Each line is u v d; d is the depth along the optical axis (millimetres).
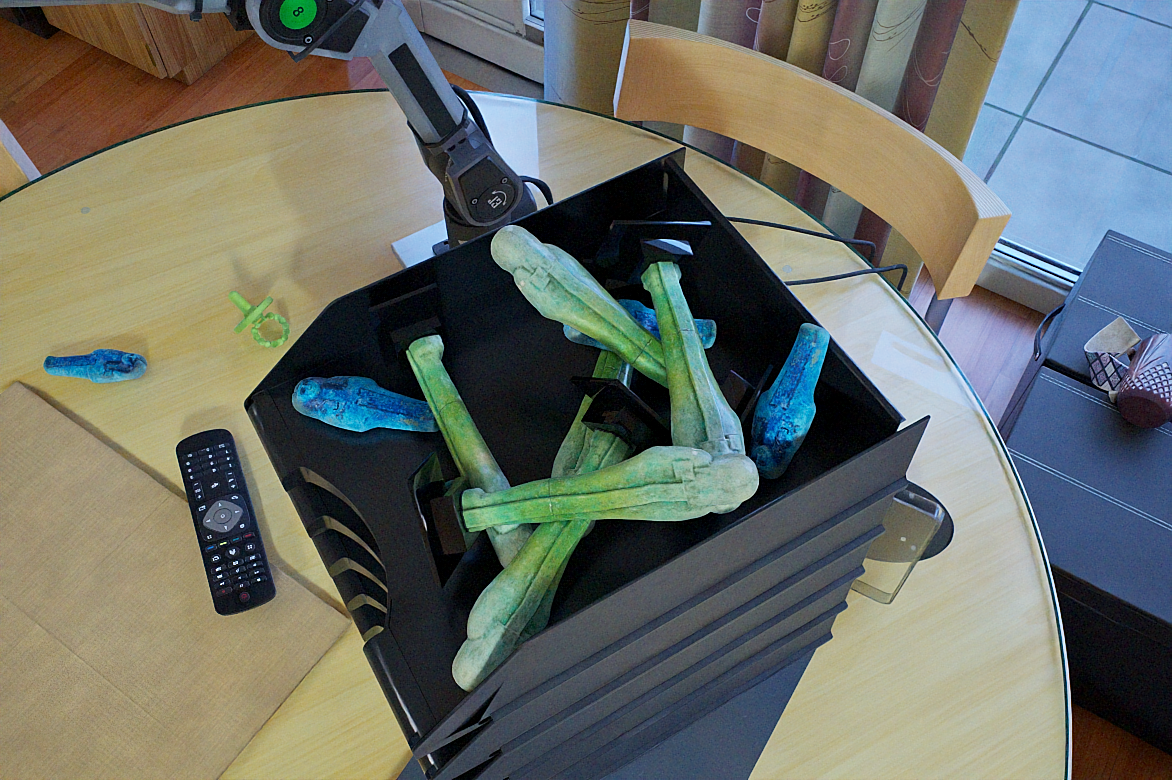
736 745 837
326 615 893
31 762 828
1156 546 1411
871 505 650
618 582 607
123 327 1069
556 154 1201
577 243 739
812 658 885
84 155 2245
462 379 686
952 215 1145
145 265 1113
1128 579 1386
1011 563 931
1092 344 1562
